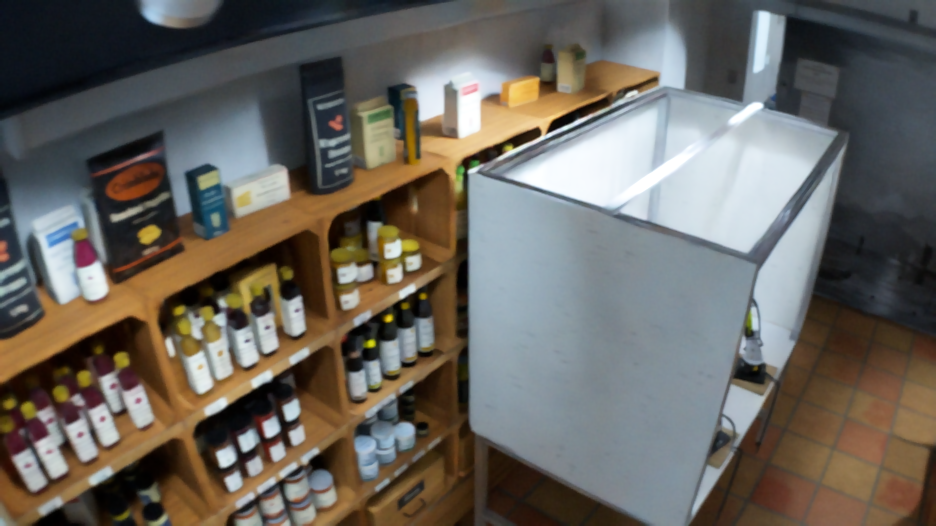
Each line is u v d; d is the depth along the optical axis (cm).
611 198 288.5
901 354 390.5
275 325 185.7
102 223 133.2
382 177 192.8
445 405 253.0
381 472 230.3
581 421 211.7
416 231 226.0
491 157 231.5
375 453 224.1
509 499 305.4
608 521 291.7
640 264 175.6
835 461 313.6
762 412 321.1
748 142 282.9
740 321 162.5
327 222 172.6
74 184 144.8
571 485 229.3
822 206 270.5
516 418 231.5
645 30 309.5
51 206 141.1
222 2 147.2
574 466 222.0
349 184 187.9
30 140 123.1
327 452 218.0
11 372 111.2
